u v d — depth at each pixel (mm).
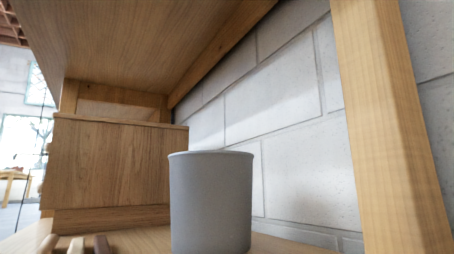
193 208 370
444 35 312
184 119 1222
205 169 377
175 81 1237
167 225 707
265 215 591
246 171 409
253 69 708
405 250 252
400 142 266
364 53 314
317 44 501
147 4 717
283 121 565
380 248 273
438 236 256
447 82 306
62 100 1140
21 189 7223
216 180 376
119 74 1148
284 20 600
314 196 464
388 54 295
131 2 708
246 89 726
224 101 851
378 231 277
